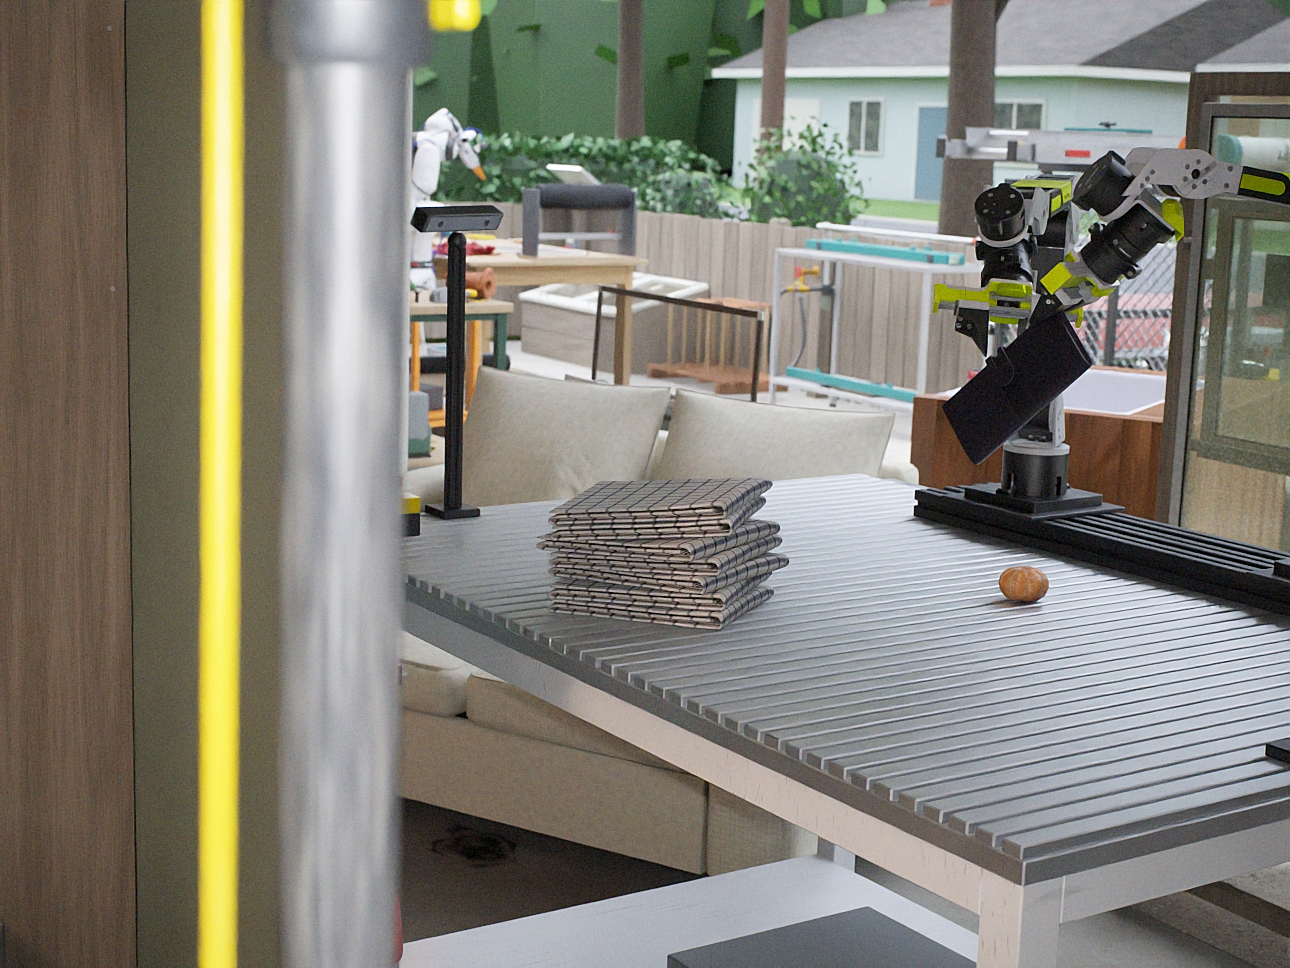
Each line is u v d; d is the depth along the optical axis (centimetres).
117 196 232.0
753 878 330.1
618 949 299.8
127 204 233.1
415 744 386.6
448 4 51.9
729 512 225.4
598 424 430.6
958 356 1014.5
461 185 1838.5
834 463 400.7
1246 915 357.1
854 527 288.6
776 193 1593.3
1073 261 233.5
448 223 277.2
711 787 350.5
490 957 295.4
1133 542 264.0
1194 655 223.1
